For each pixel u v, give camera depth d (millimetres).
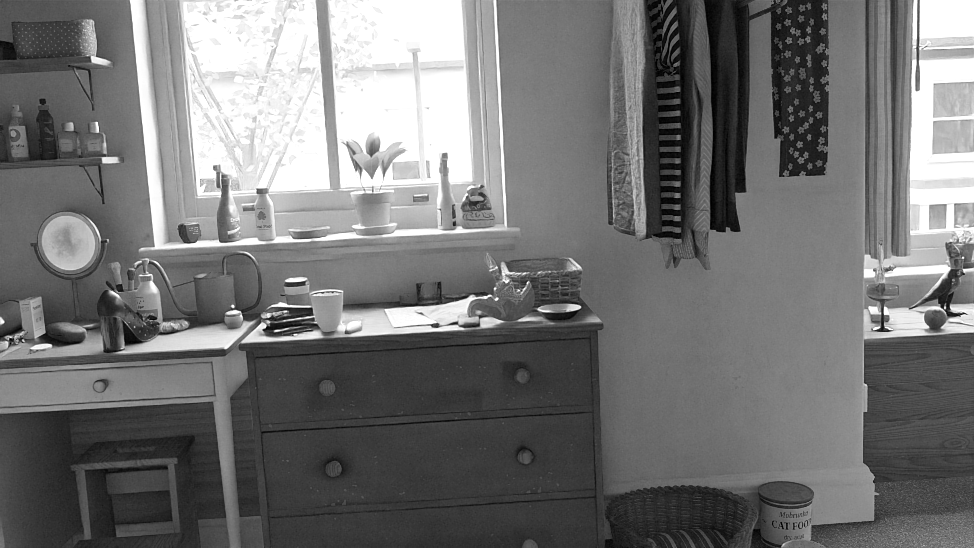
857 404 2655
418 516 2164
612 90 2318
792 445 2664
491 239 2525
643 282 2579
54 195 2479
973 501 2781
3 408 2093
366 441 2134
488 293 2471
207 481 2568
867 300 3440
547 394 2136
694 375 2623
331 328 2143
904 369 2931
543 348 2121
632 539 2343
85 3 2414
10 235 2489
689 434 2646
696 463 2659
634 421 2634
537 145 2514
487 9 2585
